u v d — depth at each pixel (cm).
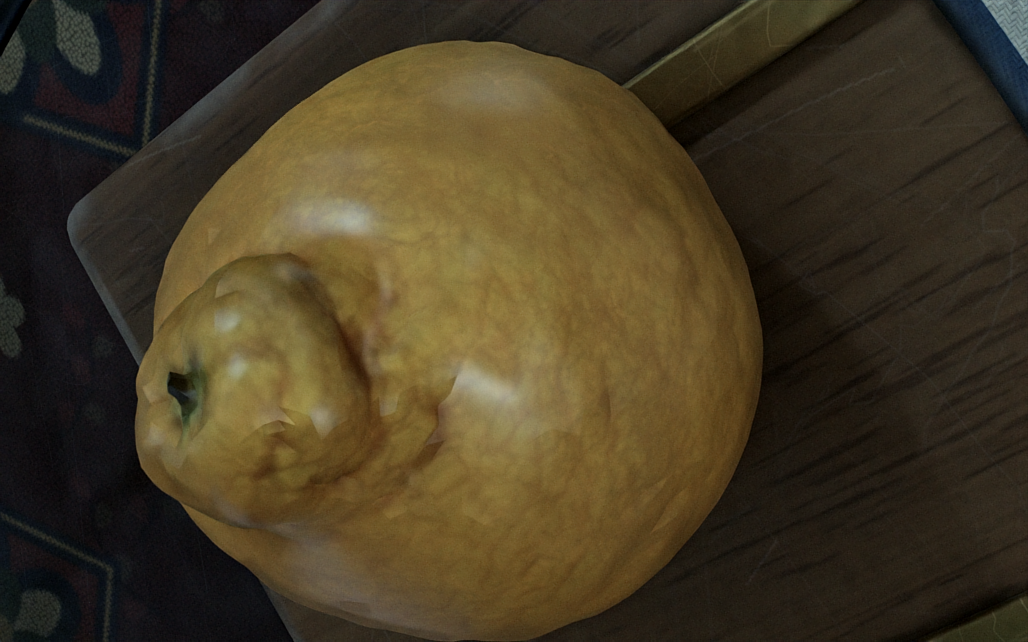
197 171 28.3
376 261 18.9
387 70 21.1
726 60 22.9
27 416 152.1
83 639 154.7
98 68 139.1
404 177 19.3
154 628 149.7
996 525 22.6
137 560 148.9
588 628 26.3
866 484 23.5
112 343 144.8
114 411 146.4
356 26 26.1
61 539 153.3
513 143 19.7
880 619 23.8
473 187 19.2
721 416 20.3
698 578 25.2
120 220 29.5
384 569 19.8
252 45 130.7
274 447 18.2
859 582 23.8
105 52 138.3
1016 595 22.5
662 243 19.8
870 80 22.2
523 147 19.7
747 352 20.6
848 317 23.1
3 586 158.8
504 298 18.8
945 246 22.2
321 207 19.4
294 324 18.2
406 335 18.6
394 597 20.1
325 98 21.0
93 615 153.3
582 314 19.0
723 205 23.7
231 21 131.2
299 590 20.7
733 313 20.4
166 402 19.0
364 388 18.3
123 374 144.9
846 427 23.4
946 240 22.1
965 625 22.9
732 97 23.3
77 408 148.6
